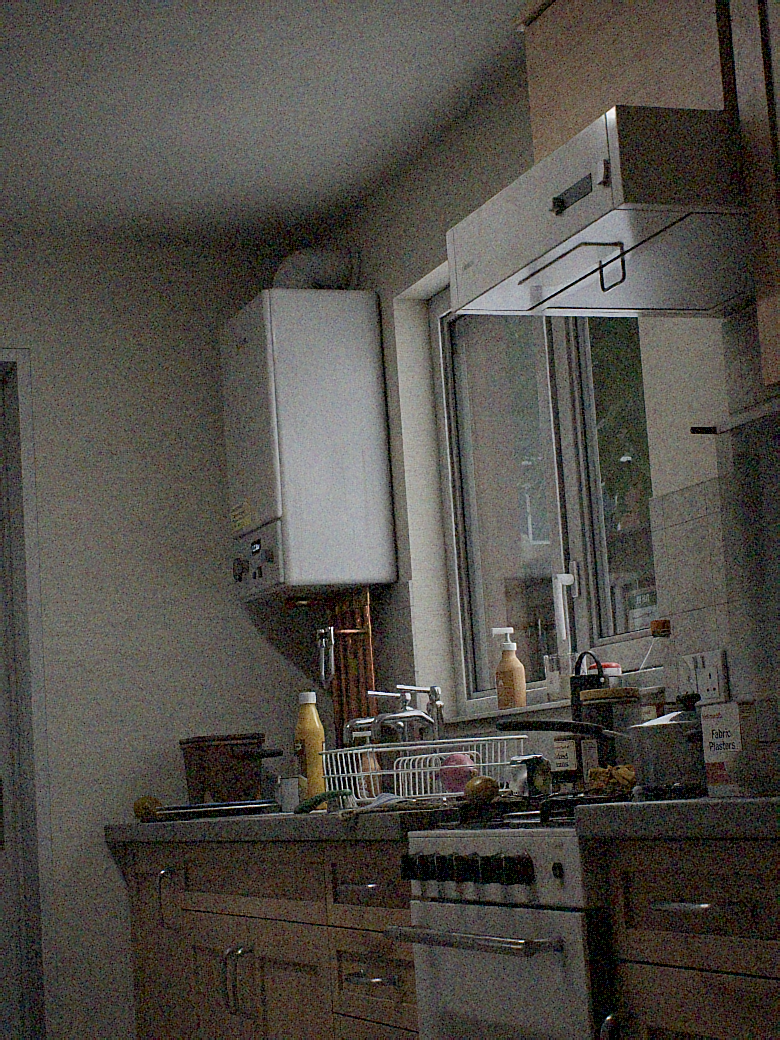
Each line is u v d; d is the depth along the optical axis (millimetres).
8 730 5146
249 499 4922
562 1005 2540
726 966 2231
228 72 4053
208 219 5057
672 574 3535
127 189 4770
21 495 5025
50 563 5006
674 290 3151
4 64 3932
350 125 4421
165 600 5090
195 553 5134
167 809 4567
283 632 5182
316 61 4025
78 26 3767
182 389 5185
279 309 4796
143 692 5038
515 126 4142
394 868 3217
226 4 3709
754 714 2311
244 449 4956
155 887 4687
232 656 5128
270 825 3672
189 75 4055
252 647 5149
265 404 4787
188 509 5144
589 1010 2473
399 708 4476
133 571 5073
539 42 3260
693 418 3474
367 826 3189
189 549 5130
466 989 2832
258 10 3747
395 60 4049
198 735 5069
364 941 3332
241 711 5115
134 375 5147
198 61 3982
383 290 4875
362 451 4815
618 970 2475
